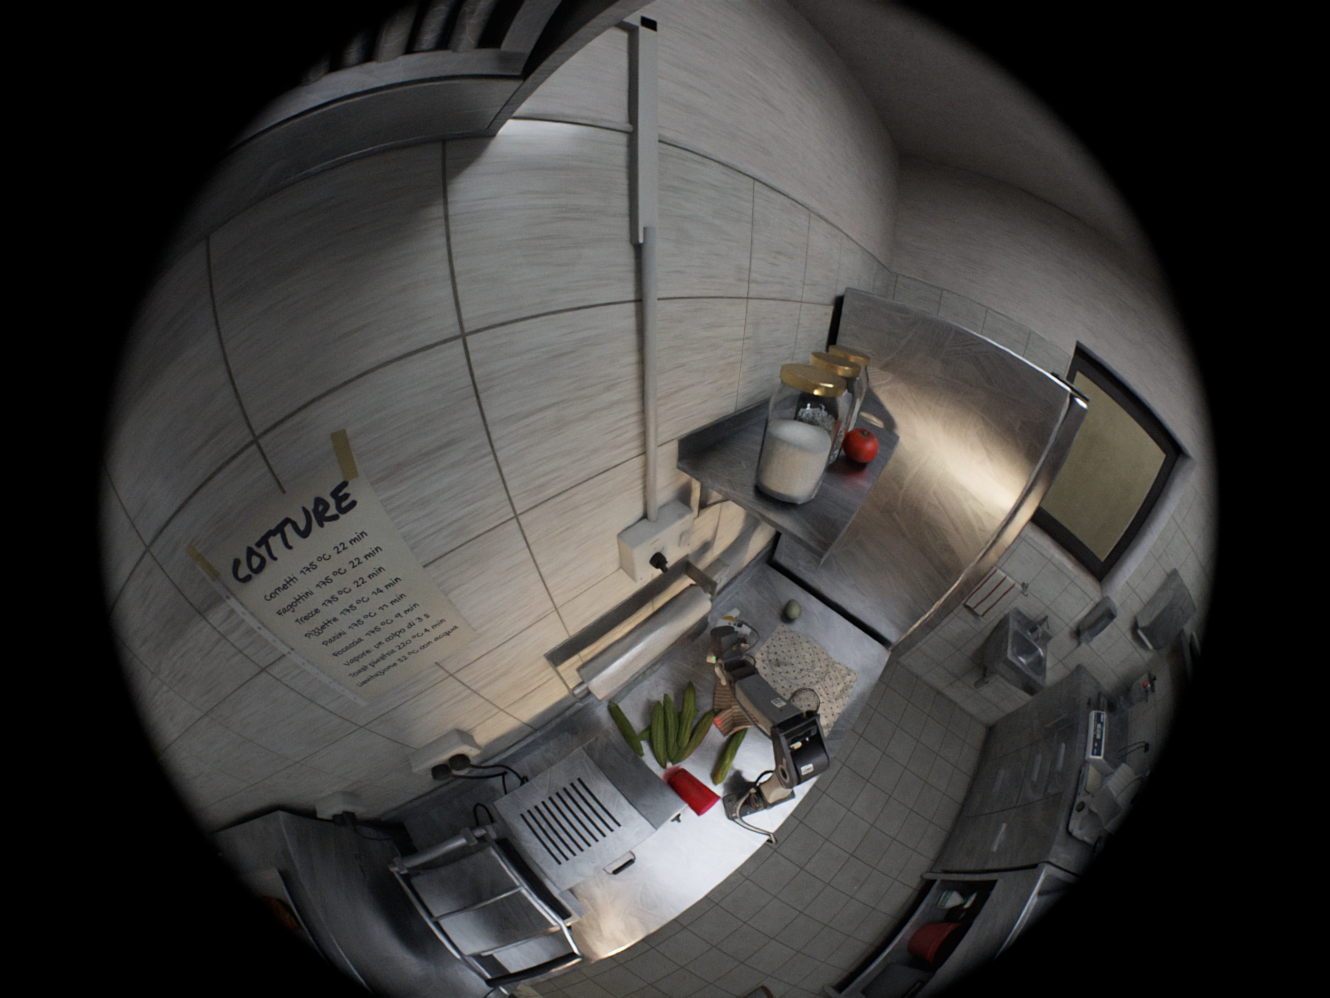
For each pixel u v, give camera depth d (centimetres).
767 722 45.3
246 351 7.3
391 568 24.9
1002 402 38.8
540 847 36.9
